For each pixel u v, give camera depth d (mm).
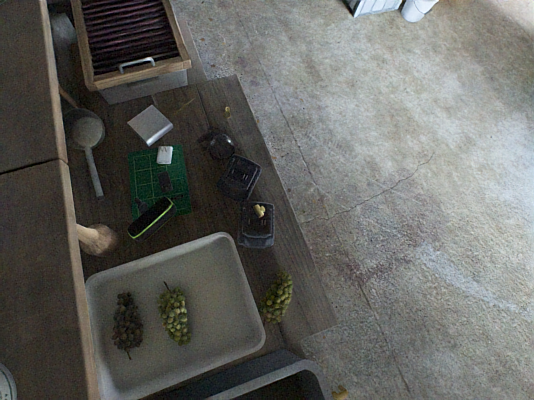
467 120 1952
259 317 716
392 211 1704
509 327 1491
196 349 718
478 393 1383
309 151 1835
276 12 2278
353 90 2019
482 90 2048
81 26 1049
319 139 1868
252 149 930
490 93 2040
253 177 830
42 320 291
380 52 2154
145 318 741
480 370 1418
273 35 2188
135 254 804
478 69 2117
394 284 1554
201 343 723
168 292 727
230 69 2058
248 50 2127
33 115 378
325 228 1657
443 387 1388
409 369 1411
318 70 2075
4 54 413
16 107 381
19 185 342
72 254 317
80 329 289
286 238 829
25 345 283
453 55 2161
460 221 1692
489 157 1852
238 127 958
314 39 2184
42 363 278
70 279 306
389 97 2005
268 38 2175
